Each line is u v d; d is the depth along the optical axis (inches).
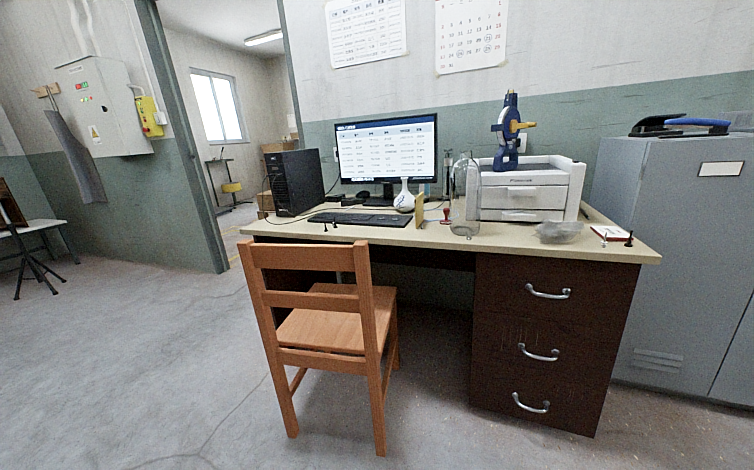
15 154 114.20
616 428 37.95
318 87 59.31
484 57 46.64
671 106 40.49
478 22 45.35
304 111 62.42
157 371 54.66
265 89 244.69
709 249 32.85
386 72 53.28
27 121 107.09
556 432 38.07
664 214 33.29
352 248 27.26
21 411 48.25
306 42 57.00
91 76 73.91
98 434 43.07
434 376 48.39
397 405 43.74
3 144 107.64
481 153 51.94
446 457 36.22
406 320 63.58
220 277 92.78
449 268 59.71
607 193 41.47
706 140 29.85
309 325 38.26
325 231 39.73
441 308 66.39
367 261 27.41
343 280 75.13
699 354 36.92
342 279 75.14
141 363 57.13
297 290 58.11
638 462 34.03
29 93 100.15
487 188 36.46
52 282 99.80
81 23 78.75
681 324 36.51
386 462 36.22
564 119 45.62
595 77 42.48
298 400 45.99
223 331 65.05
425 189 52.90
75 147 98.14
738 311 33.83
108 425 44.40
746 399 36.68
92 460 39.41
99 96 75.46
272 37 185.24
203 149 192.11
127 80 78.67
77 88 77.73
